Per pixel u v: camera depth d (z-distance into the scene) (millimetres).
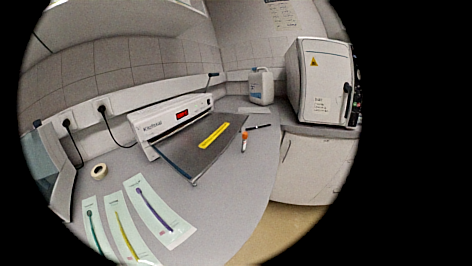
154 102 512
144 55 485
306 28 244
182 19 389
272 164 183
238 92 1051
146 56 494
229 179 196
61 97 186
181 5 273
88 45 252
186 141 289
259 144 282
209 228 83
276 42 560
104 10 146
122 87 424
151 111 358
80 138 263
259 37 668
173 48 613
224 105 795
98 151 329
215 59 975
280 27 459
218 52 1018
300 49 181
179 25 448
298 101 274
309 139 222
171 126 340
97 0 85
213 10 857
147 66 507
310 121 209
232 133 279
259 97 611
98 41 287
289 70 438
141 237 52
